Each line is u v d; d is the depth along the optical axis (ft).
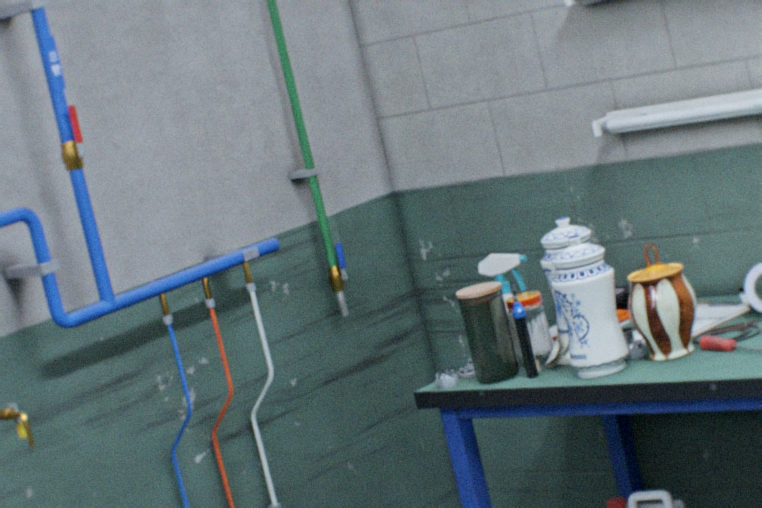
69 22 15.097
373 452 17.193
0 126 14.542
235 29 16.383
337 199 17.114
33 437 14.539
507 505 17.672
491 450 17.633
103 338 15.109
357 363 17.135
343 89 17.276
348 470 16.949
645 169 15.748
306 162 16.574
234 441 16.015
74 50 15.114
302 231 16.774
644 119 15.282
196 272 15.231
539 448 17.247
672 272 13.612
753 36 14.761
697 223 15.542
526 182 16.598
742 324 14.253
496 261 14.844
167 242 15.663
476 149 16.871
